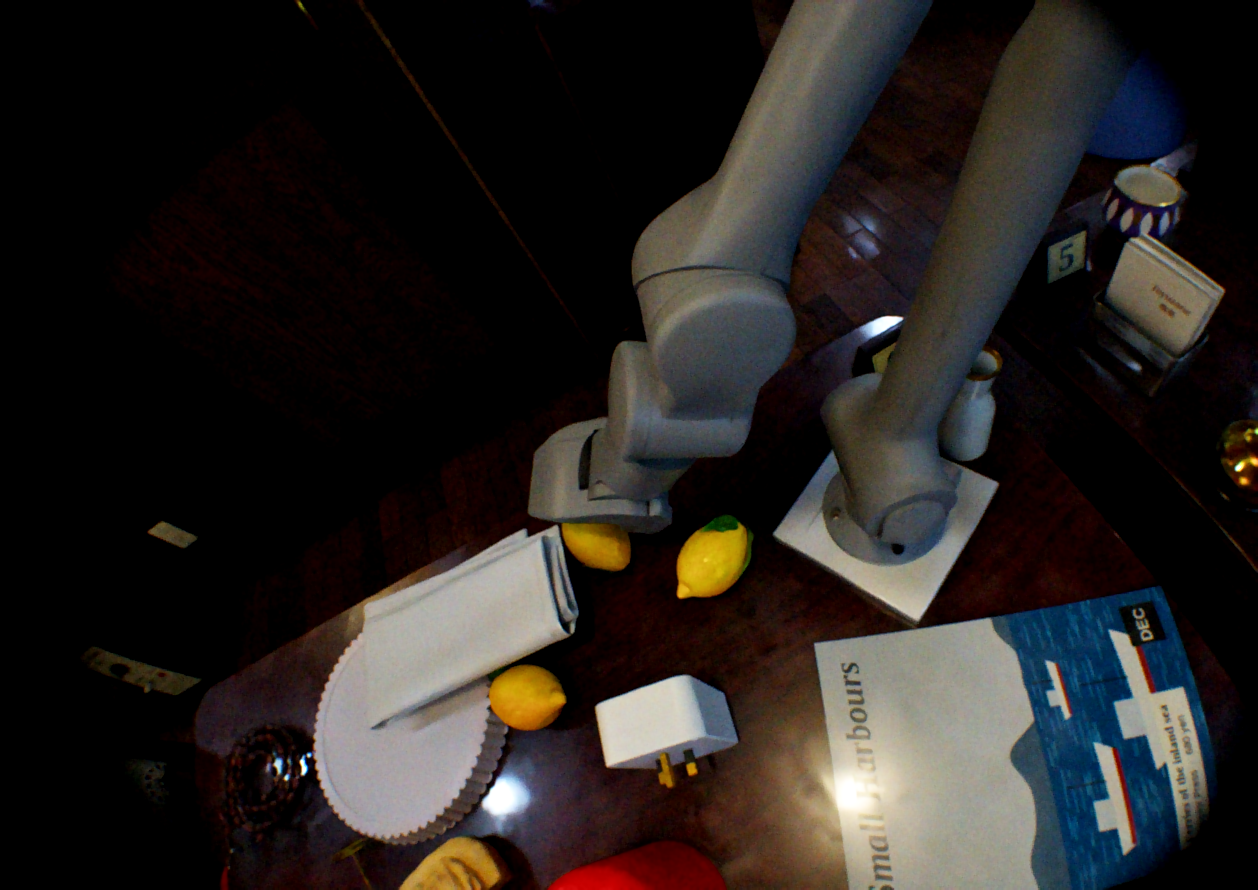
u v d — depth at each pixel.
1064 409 1.140
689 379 0.246
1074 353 0.525
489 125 1.014
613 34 0.993
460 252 1.192
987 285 0.250
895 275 1.452
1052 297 0.561
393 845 0.500
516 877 0.455
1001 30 1.864
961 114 1.687
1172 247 0.542
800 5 0.159
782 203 0.200
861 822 0.396
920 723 0.416
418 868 0.454
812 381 0.605
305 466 1.452
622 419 0.288
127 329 0.987
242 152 0.878
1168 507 0.808
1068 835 0.348
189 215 0.909
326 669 0.625
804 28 0.160
